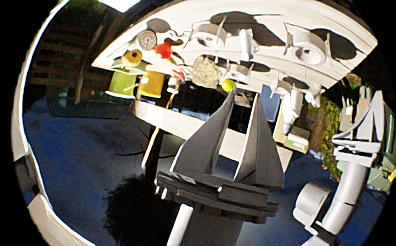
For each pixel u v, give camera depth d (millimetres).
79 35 865
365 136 56
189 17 174
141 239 1966
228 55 318
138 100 1109
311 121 3541
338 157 101
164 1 498
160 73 736
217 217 70
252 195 60
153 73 710
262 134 78
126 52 311
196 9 147
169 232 2935
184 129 797
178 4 137
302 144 736
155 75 720
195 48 321
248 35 167
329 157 1443
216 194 67
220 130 81
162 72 731
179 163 69
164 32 243
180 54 389
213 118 86
